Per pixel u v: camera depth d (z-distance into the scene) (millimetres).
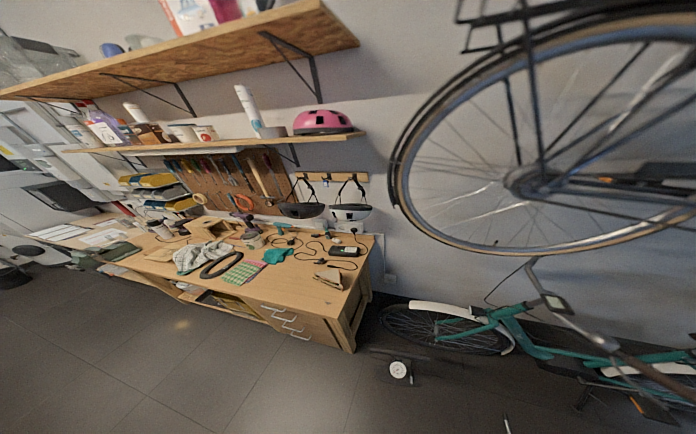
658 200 384
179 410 1079
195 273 1016
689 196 411
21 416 1101
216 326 1534
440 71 590
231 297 1440
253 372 1225
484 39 521
